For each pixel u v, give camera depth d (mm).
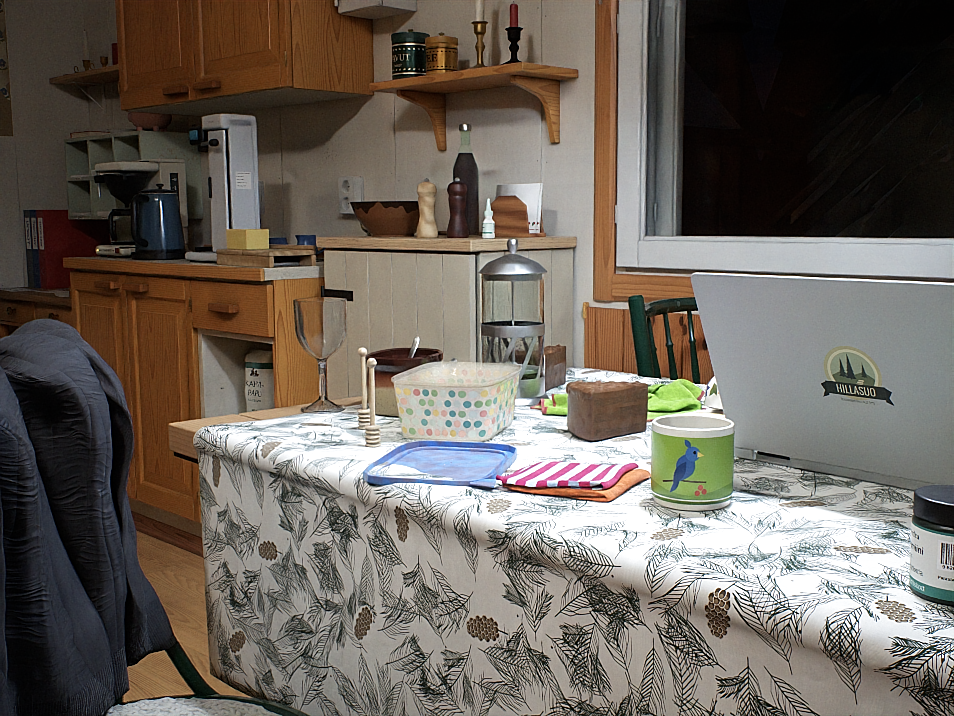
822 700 785
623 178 2670
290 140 3660
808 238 2351
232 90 3305
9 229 4464
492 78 2758
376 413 1561
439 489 1127
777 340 1150
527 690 1021
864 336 1071
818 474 1201
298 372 2993
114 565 1255
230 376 3279
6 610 1141
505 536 1015
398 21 3224
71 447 1241
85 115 4646
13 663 1149
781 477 1189
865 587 842
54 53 4532
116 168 3624
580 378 1902
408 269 2714
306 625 1304
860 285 1045
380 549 1177
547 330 2769
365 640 1213
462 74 2761
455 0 3049
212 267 3044
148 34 3623
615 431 1397
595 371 1954
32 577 1143
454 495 1104
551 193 2869
